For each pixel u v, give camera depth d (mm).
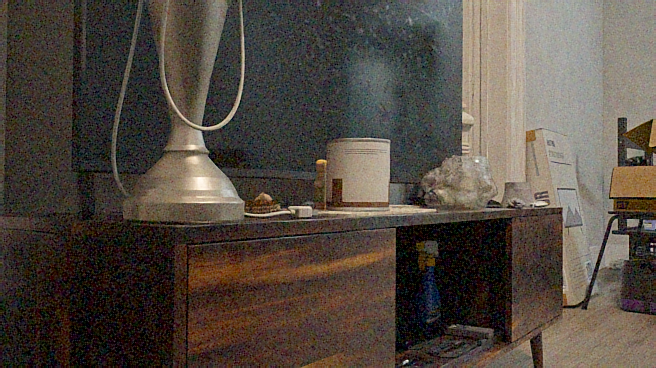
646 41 4172
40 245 724
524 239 1414
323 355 762
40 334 720
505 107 2694
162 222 601
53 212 962
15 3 915
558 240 1652
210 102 953
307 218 772
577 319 2426
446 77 1604
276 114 1075
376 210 928
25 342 742
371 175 926
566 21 3529
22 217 753
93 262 653
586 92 3929
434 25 1552
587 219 3938
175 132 652
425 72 1513
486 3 2748
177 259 572
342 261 798
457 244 1450
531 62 2984
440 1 1579
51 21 961
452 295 1455
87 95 786
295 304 717
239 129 1002
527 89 2931
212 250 608
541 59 3121
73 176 991
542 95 3133
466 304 1433
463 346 1231
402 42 1424
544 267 1544
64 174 978
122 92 701
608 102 4315
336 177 937
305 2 1140
